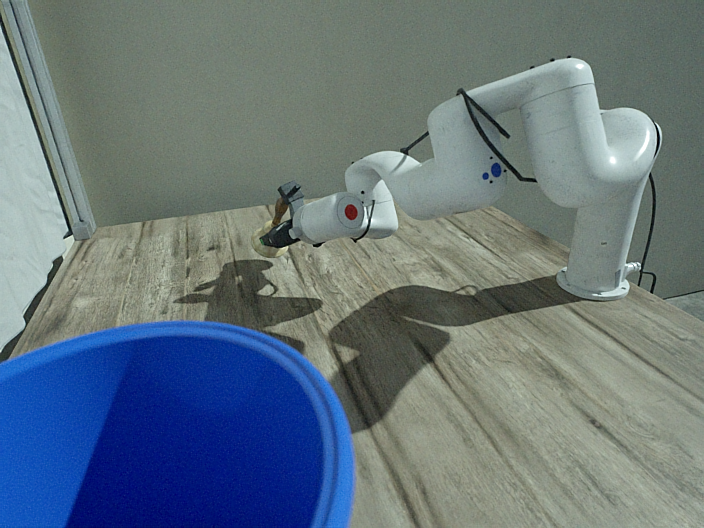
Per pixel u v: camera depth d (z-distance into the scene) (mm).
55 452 342
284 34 1344
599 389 649
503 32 1528
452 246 1089
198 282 975
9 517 325
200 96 1347
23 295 904
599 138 533
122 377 351
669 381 659
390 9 1399
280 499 371
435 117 583
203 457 389
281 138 1461
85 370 339
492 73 1574
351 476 228
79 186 1192
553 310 831
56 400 333
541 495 507
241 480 391
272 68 1371
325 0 1339
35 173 1048
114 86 1277
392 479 531
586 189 534
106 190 1377
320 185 1561
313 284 949
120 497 384
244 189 1493
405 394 653
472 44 1514
